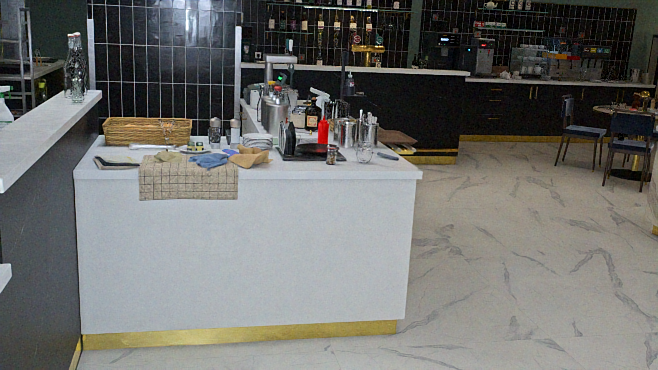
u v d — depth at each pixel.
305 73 7.029
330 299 3.258
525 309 3.806
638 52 10.155
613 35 9.988
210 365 3.021
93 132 3.438
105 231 2.941
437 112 7.453
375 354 3.201
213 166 2.972
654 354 3.350
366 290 3.287
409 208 3.222
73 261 2.852
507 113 9.222
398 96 7.309
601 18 9.877
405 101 7.341
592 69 9.724
